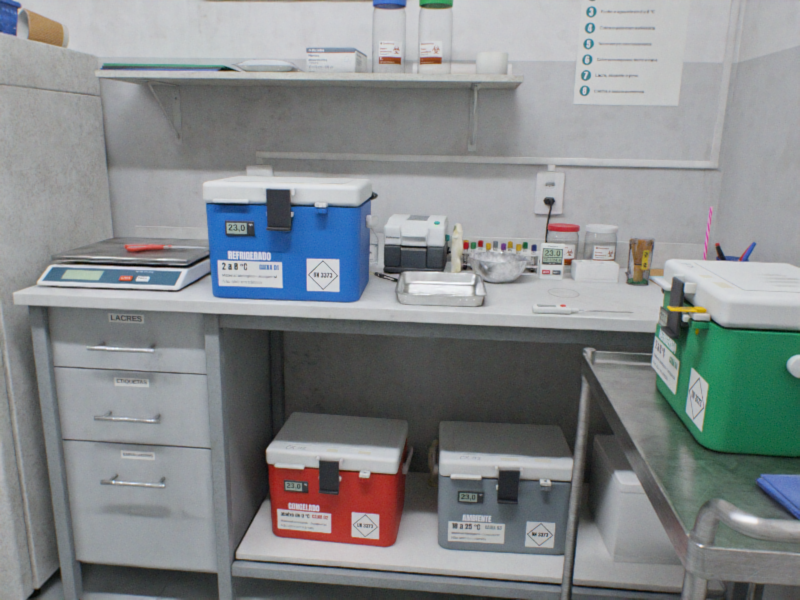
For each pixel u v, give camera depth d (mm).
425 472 2259
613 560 1739
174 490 1698
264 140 2035
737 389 933
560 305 1456
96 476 1710
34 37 1802
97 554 1769
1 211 1587
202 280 1718
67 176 1848
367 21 1923
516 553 1768
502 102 1942
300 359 2201
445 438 1832
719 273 1050
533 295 1623
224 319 1555
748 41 1791
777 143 1603
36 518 1772
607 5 1850
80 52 1887
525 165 1980
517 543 1756
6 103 1588
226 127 2037
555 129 1946
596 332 1477
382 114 1983
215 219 1481
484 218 2030
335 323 1531
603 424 2156
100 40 2009
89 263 1676
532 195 1999
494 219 2027
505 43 1902
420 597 1867
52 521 1845
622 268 1996
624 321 1427
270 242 1486
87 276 1609
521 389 2153
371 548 1777
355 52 1756
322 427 1884
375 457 1719
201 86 2013
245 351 1888
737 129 1838
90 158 1960
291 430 1863
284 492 1775
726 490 861
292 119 2012
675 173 1945
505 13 1882
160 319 1585
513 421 2183
